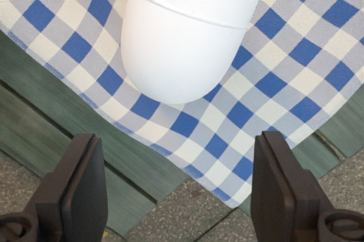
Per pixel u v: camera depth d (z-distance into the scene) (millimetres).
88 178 103
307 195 85
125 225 917
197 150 473
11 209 1481
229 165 486
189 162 480
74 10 419
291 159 101
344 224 80
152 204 888
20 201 1463
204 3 269
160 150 477
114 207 897
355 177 1335
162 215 1450
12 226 81
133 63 317
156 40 287
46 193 87
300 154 477
